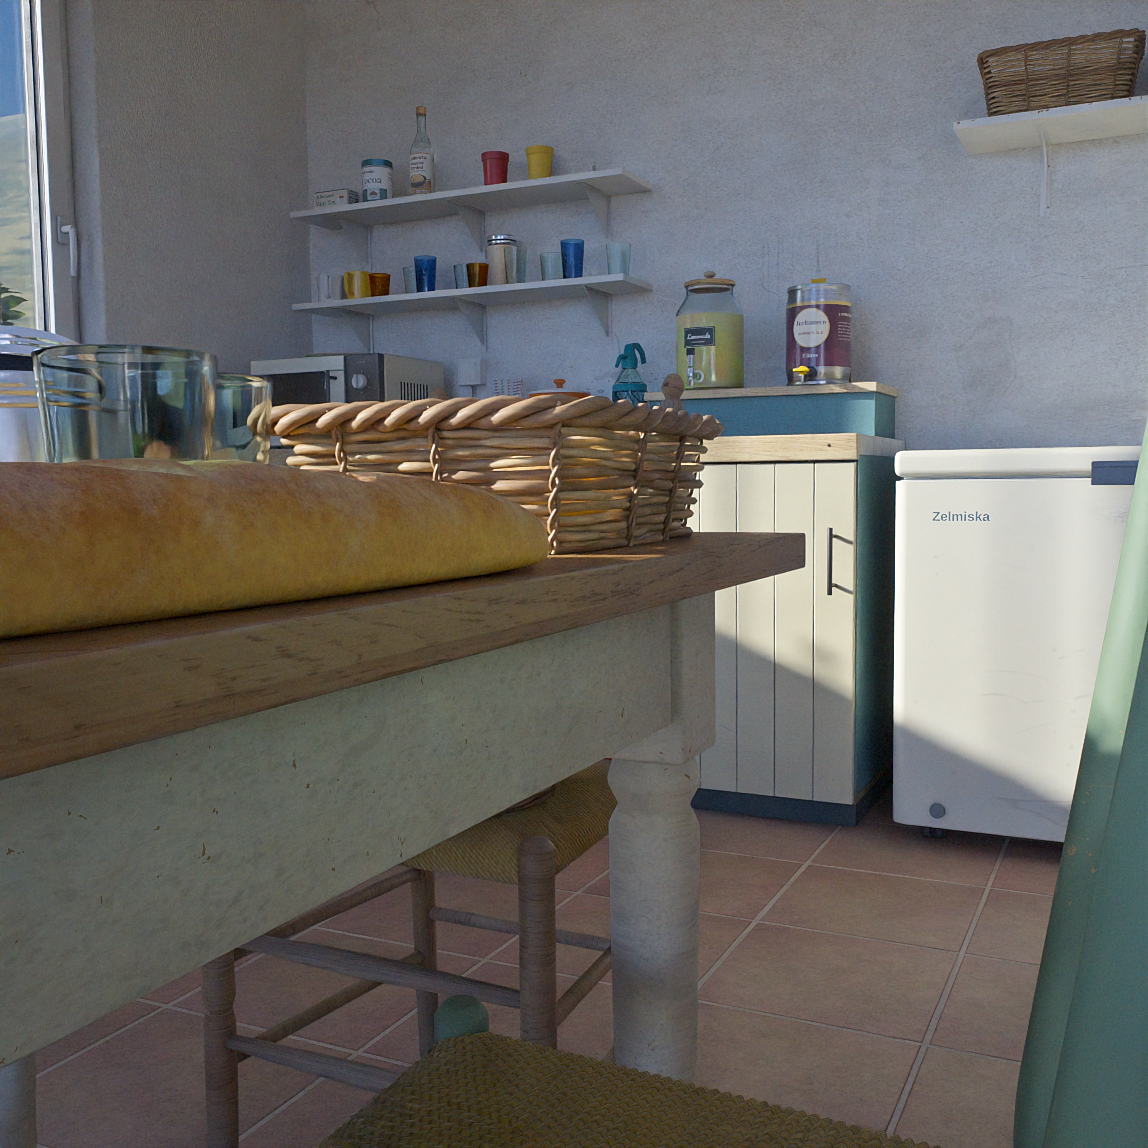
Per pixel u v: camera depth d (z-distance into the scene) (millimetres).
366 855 523
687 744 863
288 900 476
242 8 3614
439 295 3471
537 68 3520
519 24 3536
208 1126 1344
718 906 2250
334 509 428
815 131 3178
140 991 407
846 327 2966
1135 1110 249
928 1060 1648
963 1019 1772
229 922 446
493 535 513
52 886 373
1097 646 2413
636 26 3376
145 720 323
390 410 687
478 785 610
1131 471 2321
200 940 433
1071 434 2958
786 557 885
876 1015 1788
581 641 716
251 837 456
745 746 2787
